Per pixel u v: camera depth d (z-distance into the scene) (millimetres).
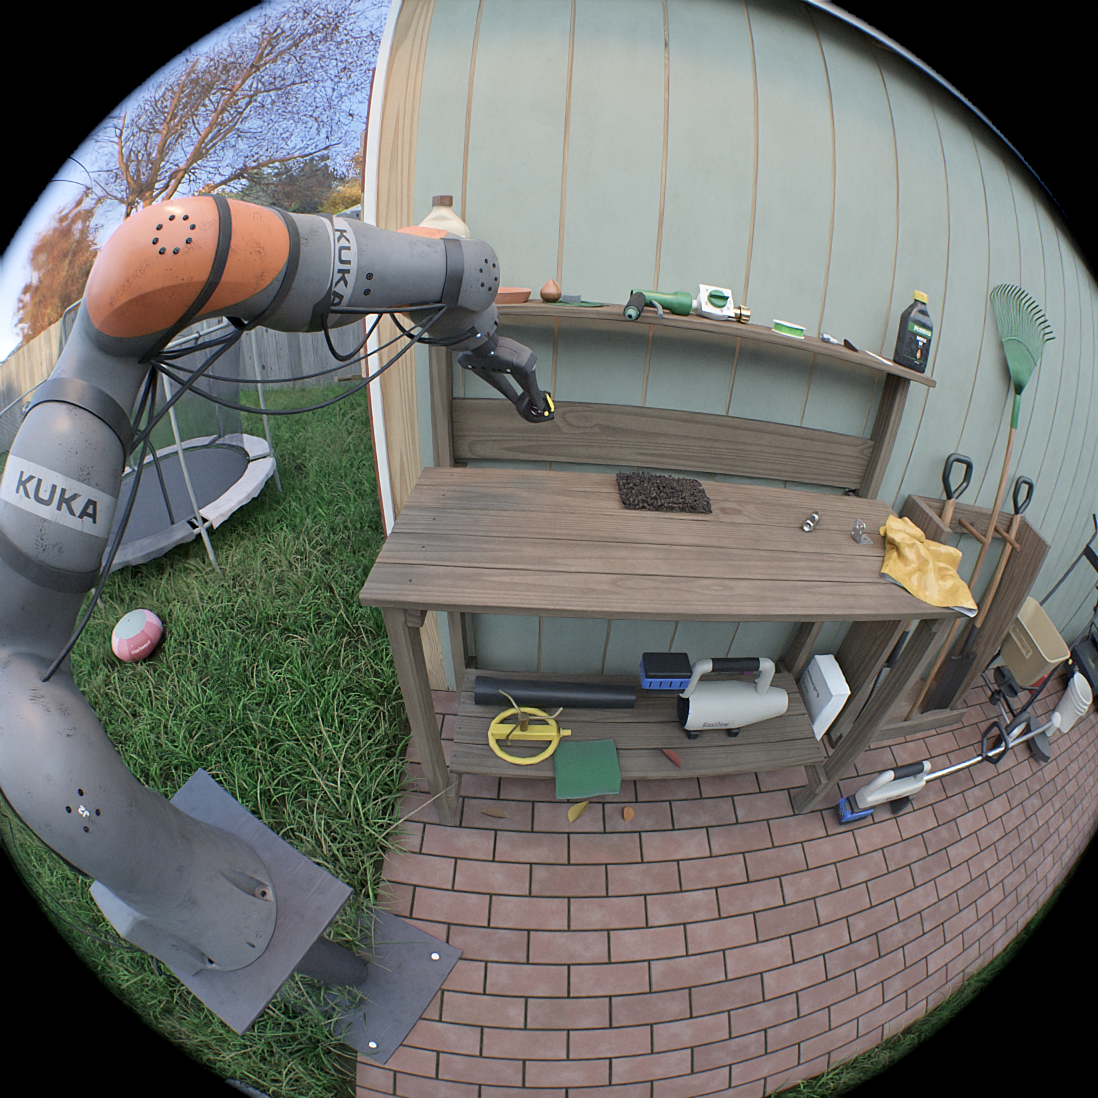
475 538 830
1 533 163
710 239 832
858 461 1059
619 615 700
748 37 481
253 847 495
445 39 543
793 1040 573
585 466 1146
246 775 1132
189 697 1435
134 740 1165
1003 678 1322
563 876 1096
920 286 809
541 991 813
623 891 1058
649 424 1039
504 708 1308
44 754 164
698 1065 578
